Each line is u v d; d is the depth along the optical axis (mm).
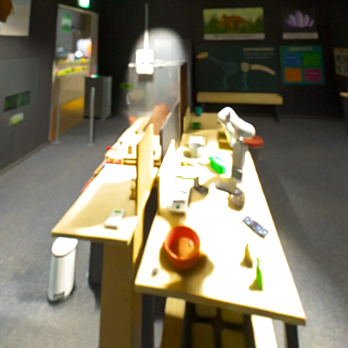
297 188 2796
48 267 1889
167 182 1644
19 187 2873
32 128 3666
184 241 1243
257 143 3407
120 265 1262
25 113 3537
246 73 5579
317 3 5555
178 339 1279
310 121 5087
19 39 3465
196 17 5987
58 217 2374
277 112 5035
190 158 2099
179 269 1103
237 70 5623
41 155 3642
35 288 1748
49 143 4031
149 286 1039
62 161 3446
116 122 5113
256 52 5608
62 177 3044
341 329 1515
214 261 1140
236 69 5630
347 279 1808
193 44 5904
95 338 1466
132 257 1257
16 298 1694
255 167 3241
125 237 1092
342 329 1516
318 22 5494
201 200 1546
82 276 1809
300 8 5603
